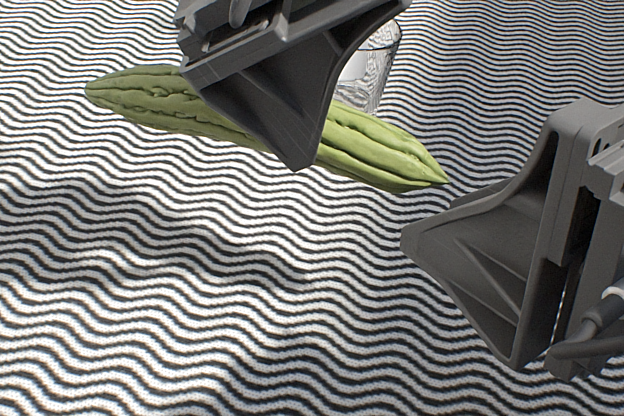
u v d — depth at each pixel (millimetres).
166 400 433
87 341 458
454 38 749
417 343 477
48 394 430
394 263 524
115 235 523
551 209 287
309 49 379
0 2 730
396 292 506
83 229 524
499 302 345
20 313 469
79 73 656
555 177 281
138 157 583
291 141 420
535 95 688
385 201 569
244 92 399
